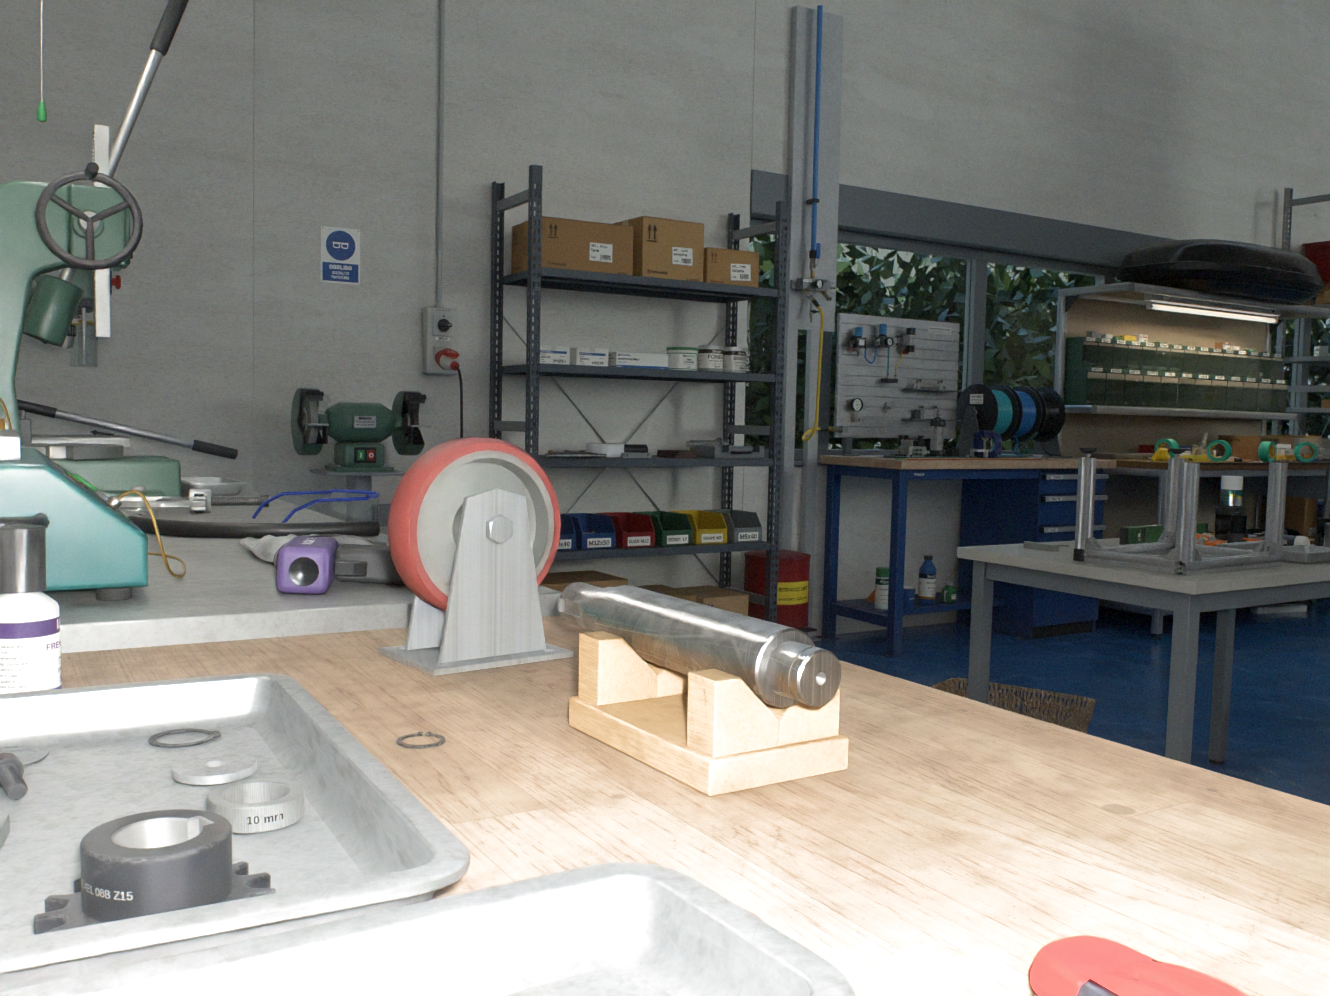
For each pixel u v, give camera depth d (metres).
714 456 4.786
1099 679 4.792
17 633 0.583
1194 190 6.922
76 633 0.836
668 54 4.966
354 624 0.944
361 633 0.834
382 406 4.116
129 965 0.277
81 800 0.456
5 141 3.708
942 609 5.548
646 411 5.041
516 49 4.603
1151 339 6.609
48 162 3.777
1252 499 7.250
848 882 0.401
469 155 4.535
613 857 0.419
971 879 0.405
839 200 5.495
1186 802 0.493
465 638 0.732
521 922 0.324
